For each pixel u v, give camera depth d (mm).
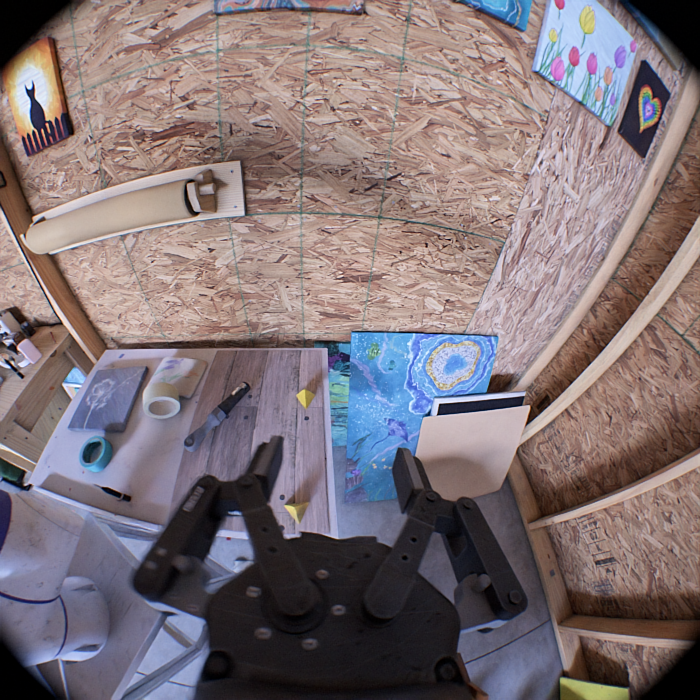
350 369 868
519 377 1205
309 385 688
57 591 134
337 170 464
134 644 181
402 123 384
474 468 1073
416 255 648
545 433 1096
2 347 447
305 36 228
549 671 368
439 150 430
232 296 686
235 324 766
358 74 299
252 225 538
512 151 411
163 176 380
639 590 314
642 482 434
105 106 220
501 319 858
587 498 732
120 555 310
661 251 428
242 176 435
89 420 461
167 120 300
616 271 649
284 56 256
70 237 327
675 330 416
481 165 450
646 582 305
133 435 486
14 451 310
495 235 599
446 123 379
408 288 731
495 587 51
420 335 861
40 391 461
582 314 845
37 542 139
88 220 317
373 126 390
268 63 262
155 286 607
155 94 247
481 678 429
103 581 250
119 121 259
